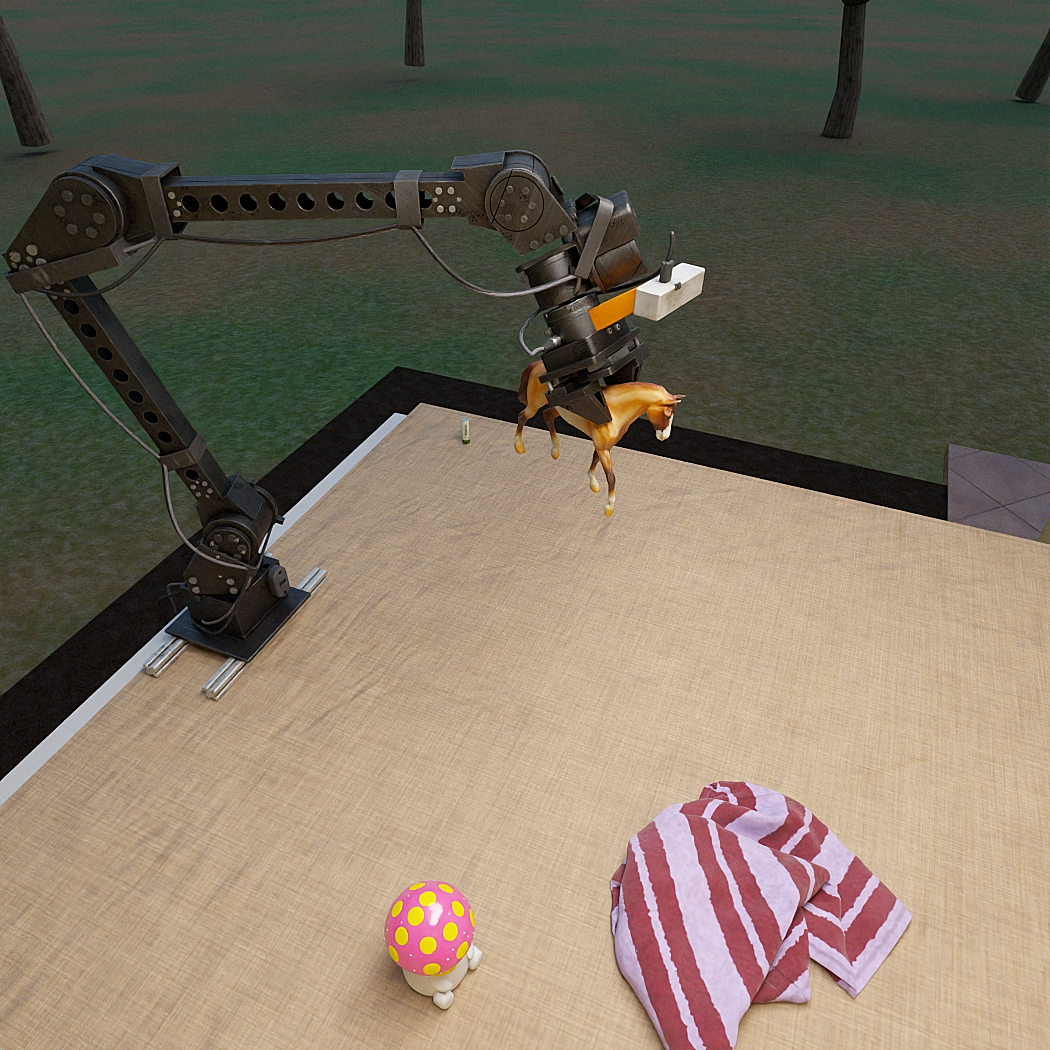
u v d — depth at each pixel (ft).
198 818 2.803
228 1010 2.313
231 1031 2.269
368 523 4.145
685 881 2.476
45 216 2.291
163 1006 2.318
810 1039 2.268
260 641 3.363
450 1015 2.312
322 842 2.739
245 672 3.339
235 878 2.632
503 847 2.732
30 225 2.308
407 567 3.876
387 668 3.366
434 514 4.212
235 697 3.234
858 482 9.528
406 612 3.631
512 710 3.198
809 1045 2.256
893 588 3.790
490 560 3.923
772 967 2.398
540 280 2.452
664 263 2.215
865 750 3.059
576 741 3.083
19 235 2.327
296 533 4.074
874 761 3.020
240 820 2.800
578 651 3.453
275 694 3.248
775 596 3.739
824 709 3.215
